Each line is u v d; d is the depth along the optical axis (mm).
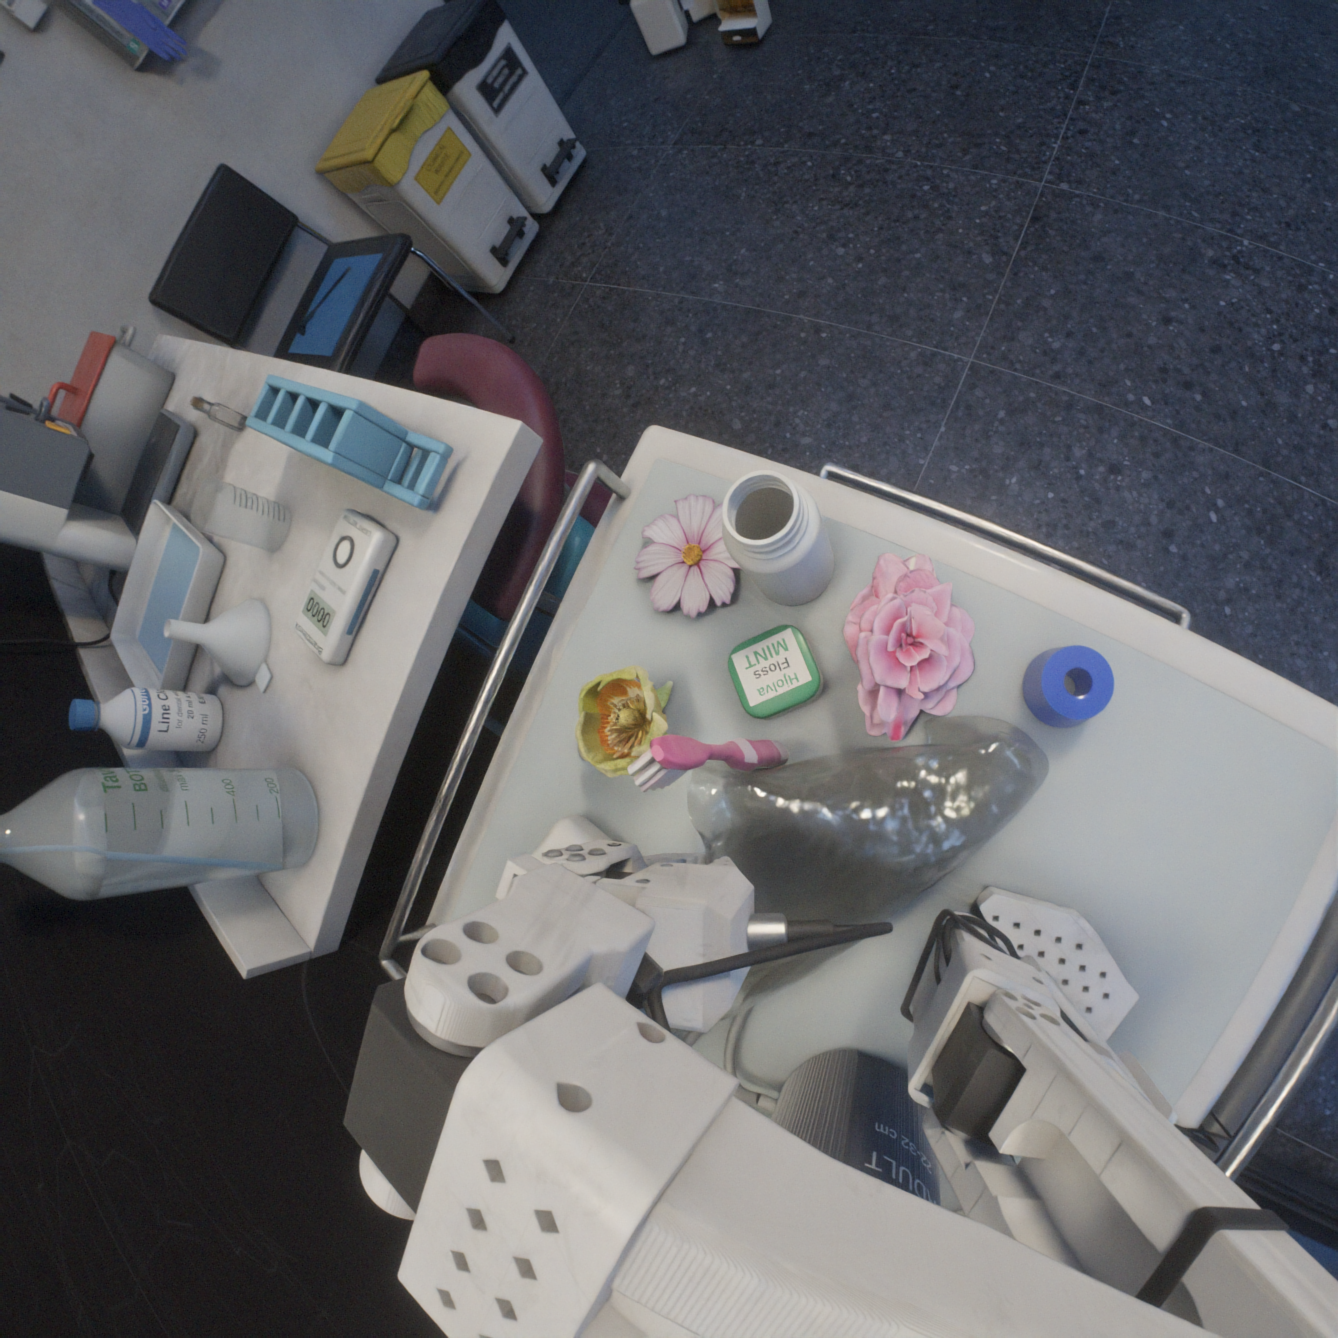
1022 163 1091
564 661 360
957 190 1149
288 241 1279
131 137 836
